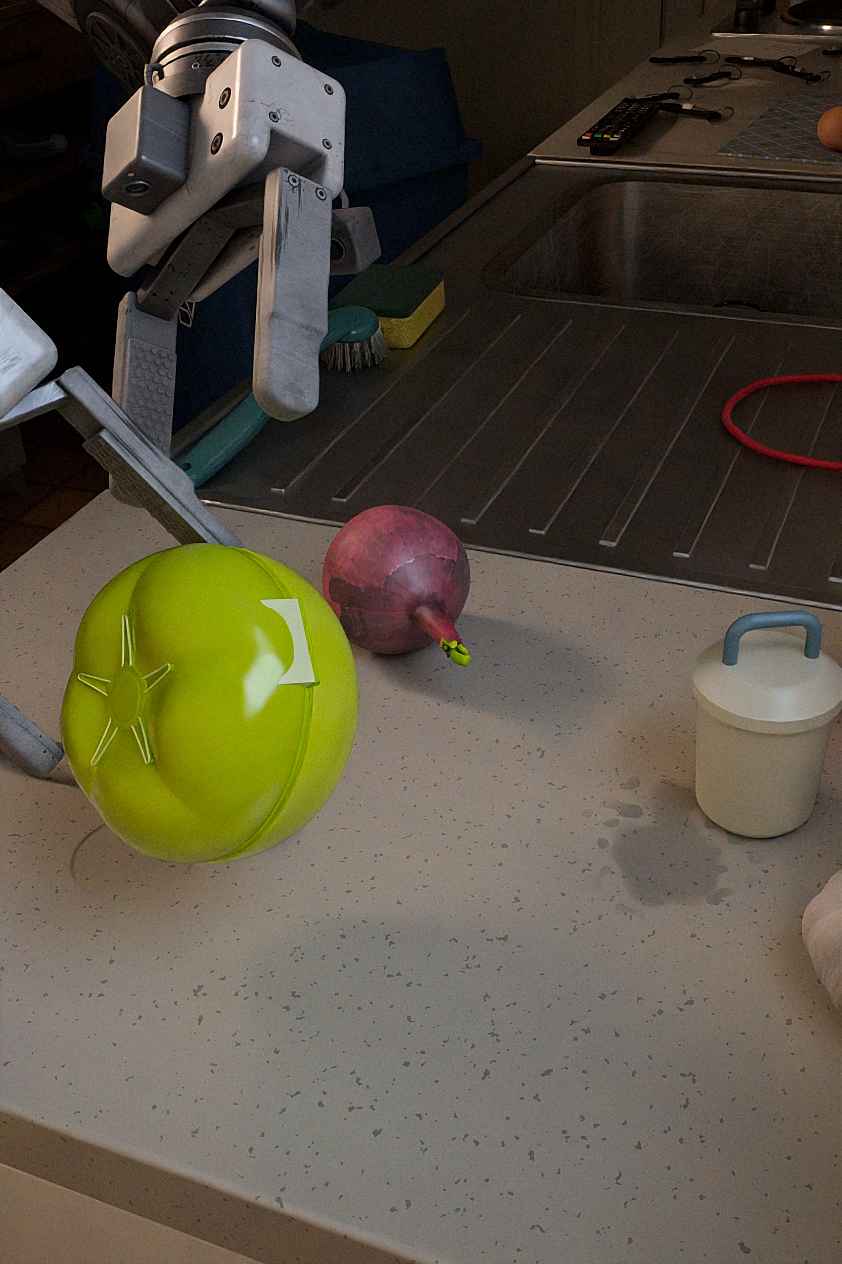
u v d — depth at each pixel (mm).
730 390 927
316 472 850
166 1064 465
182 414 2489
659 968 492
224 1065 464
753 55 1808
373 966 498
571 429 886
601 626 680
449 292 1114
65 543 775
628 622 682
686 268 1385
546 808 567
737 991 481
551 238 1254
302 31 2446
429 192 2263
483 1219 412
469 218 1281
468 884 532
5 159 3005
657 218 1373
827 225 1313
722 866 534
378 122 2145
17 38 2761
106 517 800
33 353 460
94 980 499
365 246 602
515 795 575
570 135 1501
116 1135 442
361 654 668
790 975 486
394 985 490
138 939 515
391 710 629
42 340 463
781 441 858
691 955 496
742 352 981
